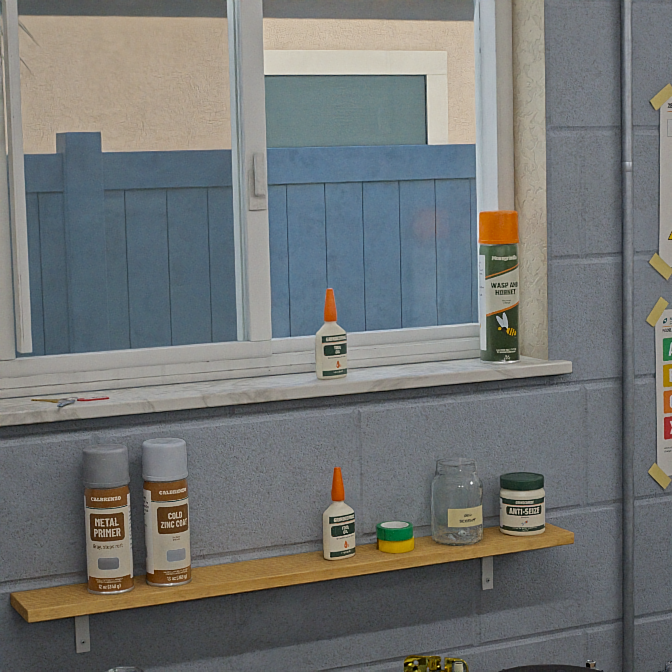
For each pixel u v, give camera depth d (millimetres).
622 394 2603
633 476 2607
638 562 2649
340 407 2392
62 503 2221
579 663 2618
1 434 2176
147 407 2237
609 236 2565
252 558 2352
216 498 2319
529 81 2532
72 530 2231
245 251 2425
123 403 2222
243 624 2356
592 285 2559
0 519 2186
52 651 2235
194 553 2312
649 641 2674
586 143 2530
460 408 2477
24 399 2262
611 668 2646
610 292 2575
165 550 2205
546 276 2528
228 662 2351
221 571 2288
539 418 2540
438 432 2465
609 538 2620
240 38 2383
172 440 2226
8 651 2208
